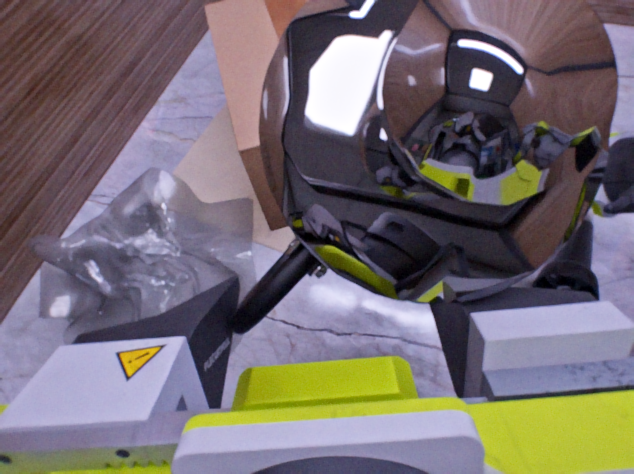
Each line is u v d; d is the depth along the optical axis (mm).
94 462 84
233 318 145
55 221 504
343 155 105
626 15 603
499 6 69
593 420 86
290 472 63
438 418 67
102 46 508
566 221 109
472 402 99
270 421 70
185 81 648
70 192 516
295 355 416
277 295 134
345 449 65
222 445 66
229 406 397
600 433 83
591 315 100
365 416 69
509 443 83
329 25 104
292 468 64
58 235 514
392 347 411
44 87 448
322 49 104
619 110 535
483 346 98
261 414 71
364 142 105
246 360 418
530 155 71
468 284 110
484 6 69
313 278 457
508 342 96
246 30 445
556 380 95
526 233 109
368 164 105
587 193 109
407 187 106
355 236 108
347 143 105
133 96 580
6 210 440
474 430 66
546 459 79
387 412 69
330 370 76
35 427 86
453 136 71
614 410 87
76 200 528
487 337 97
